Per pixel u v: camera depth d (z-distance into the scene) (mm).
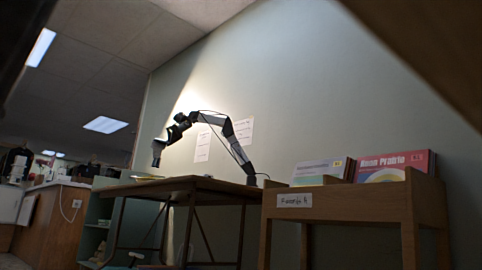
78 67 4206
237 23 2879
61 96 5240
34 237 3661
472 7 208
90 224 3139
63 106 5697
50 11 539
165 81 3751
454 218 1255
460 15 216
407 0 207
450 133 1348
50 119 6490
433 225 1146
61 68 4271
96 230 3175
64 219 3395
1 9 460
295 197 1414
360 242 1511
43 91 5091
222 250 2217
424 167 1274
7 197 4596
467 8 209
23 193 4731
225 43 2946
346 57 1862
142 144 3758
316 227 1708
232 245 2155
